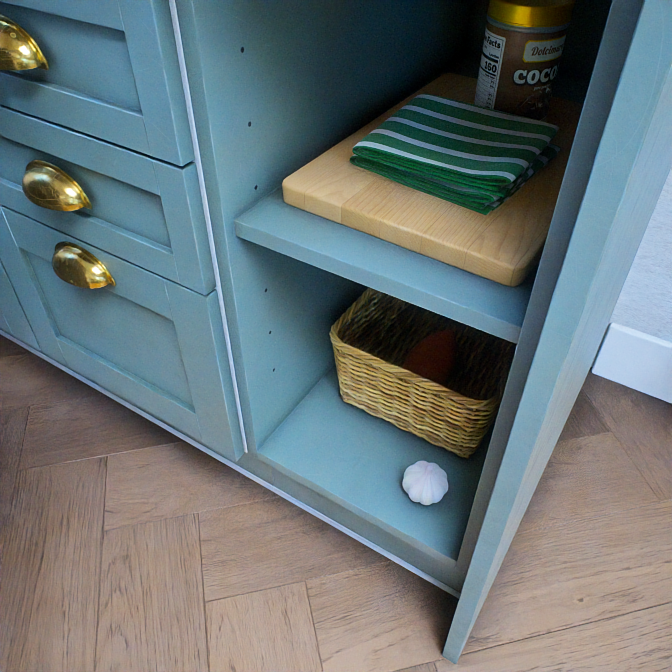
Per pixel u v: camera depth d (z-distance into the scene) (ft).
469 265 1.698
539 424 1.485
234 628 2.654
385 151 1.905
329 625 2.665
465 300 1.628
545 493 3.153
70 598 2.748
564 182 1.229
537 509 3.085
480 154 1.914
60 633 2.637
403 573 2.838
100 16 1.568
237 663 2.550
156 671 2.527
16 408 3.562
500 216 1.801
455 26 2.825
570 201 1.245
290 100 1.947
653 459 3.310
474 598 2.143
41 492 3.150
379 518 2.434
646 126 0.977
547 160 1.997
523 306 1.611
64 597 2.751
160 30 1.502
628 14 1.007
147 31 1.510
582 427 3.470
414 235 1.749
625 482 3.203
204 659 2.561
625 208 1.202
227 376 2.364
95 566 2.858
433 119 2.099
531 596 2.760
